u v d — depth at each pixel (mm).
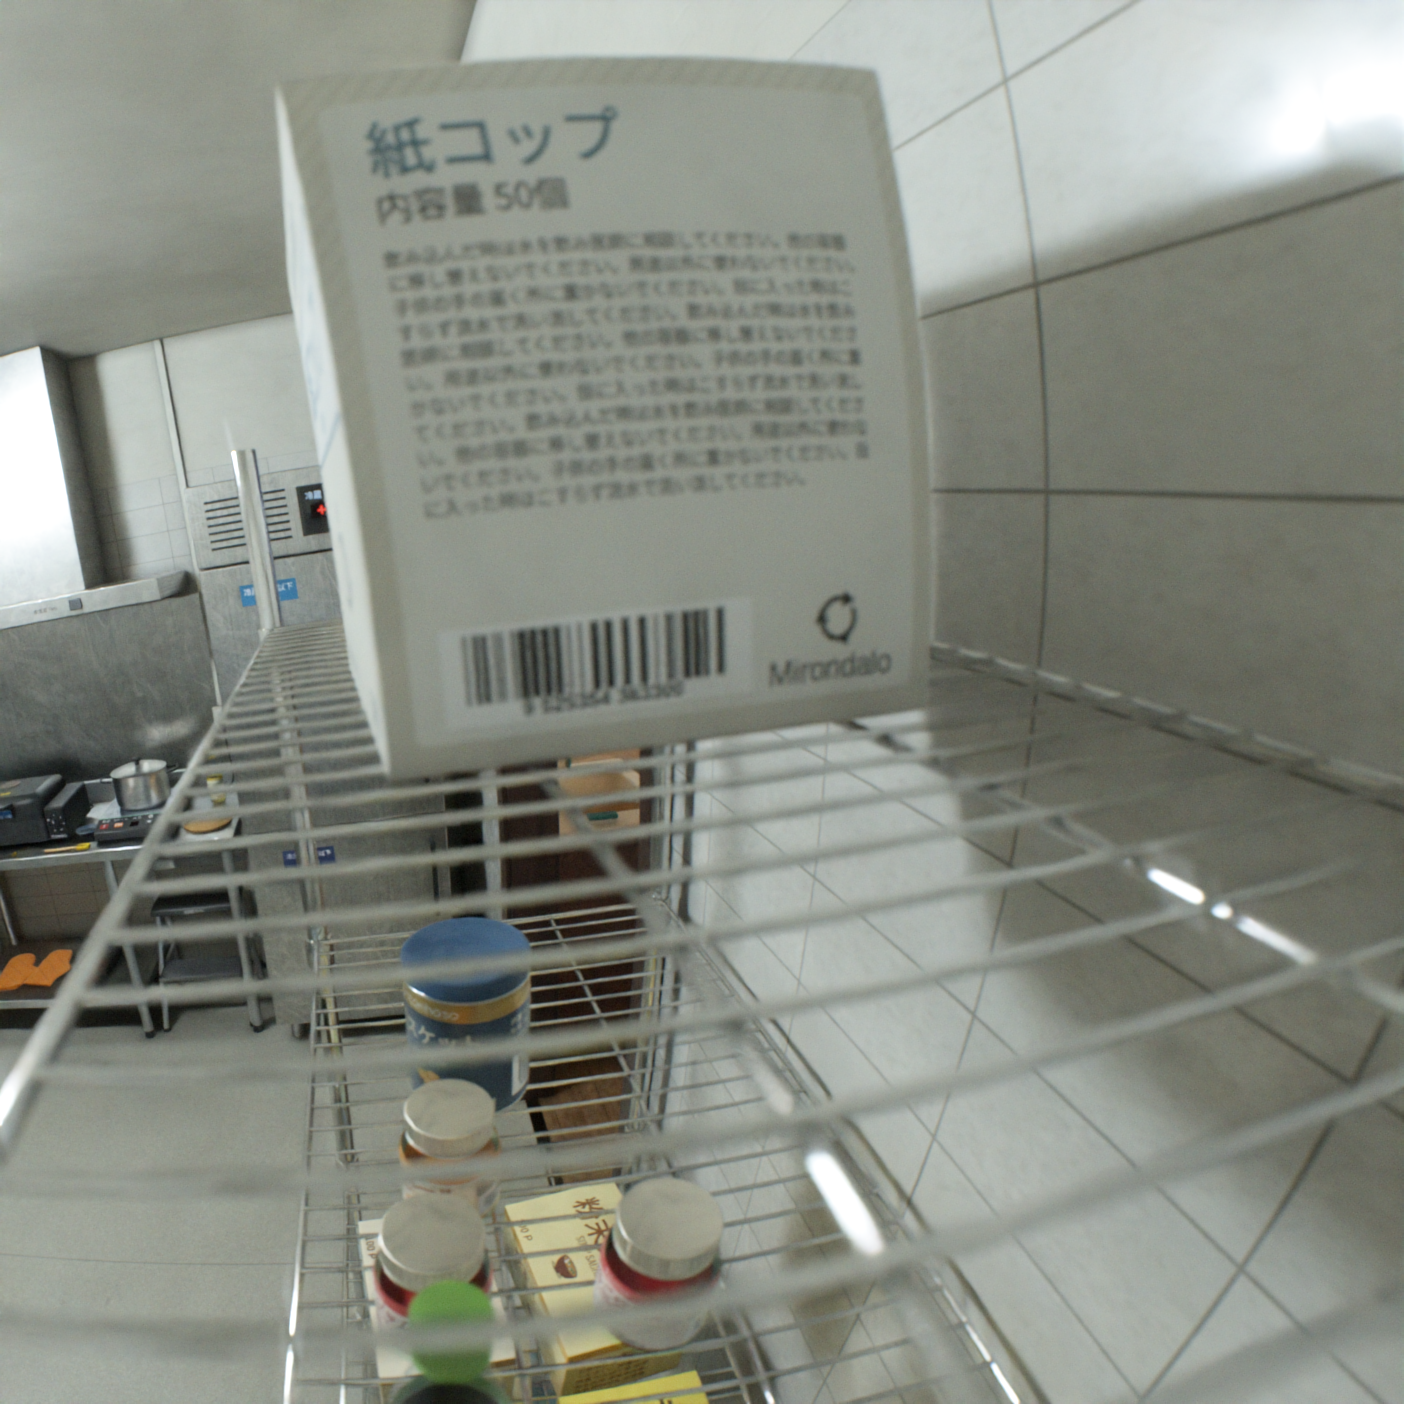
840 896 489
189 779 315
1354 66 76
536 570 237
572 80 183
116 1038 2891
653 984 842
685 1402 494
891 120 268
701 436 216
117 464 2706
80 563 2550
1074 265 198
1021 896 301
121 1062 2737
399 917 183
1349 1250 113
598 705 248
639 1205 354
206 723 2973
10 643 2976
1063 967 270
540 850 201
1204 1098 181
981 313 260
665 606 235
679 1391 316
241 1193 109
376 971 158
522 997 541
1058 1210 62
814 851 163
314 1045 696
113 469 2714
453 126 194
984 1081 87
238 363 2534
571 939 776
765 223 190
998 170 217
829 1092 503
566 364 215
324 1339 80
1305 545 134
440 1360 222
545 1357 638
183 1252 1863
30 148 1110
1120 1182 60
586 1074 2205
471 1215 379
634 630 239
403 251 210
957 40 206
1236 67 105
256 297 2221
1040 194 201
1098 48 146
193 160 1265
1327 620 130
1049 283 214
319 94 195
